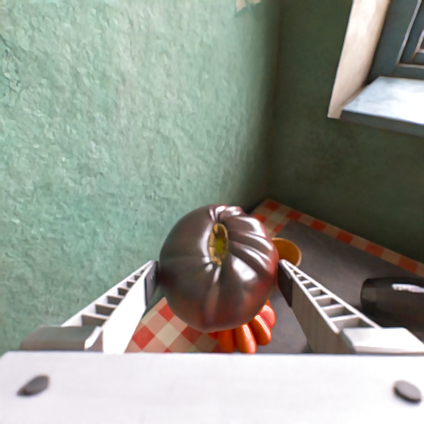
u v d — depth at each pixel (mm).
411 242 456
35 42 188
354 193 475
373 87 456
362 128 406
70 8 196
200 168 394
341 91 431
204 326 174
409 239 455
